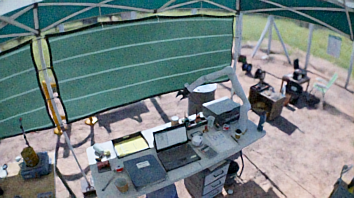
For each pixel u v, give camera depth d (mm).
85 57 1500
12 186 1102
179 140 1773
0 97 1176
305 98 4141
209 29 2002
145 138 1854
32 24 1165
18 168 1315
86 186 2069
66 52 1408
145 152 1749
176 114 3714
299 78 4038
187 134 1800
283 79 4323
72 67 1478
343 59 9040
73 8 1309
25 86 1303
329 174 1965
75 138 3037
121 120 3560
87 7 1369
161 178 1416
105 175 1474
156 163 1571
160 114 3728
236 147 1761
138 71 1803
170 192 1646
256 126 2045
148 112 3804
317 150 2472
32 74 1303
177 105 4025
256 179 2194
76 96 1595
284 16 1574
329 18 1123
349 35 987
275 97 3251
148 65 1822
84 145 2883
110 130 3273
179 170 1542
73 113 1660
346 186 1058
